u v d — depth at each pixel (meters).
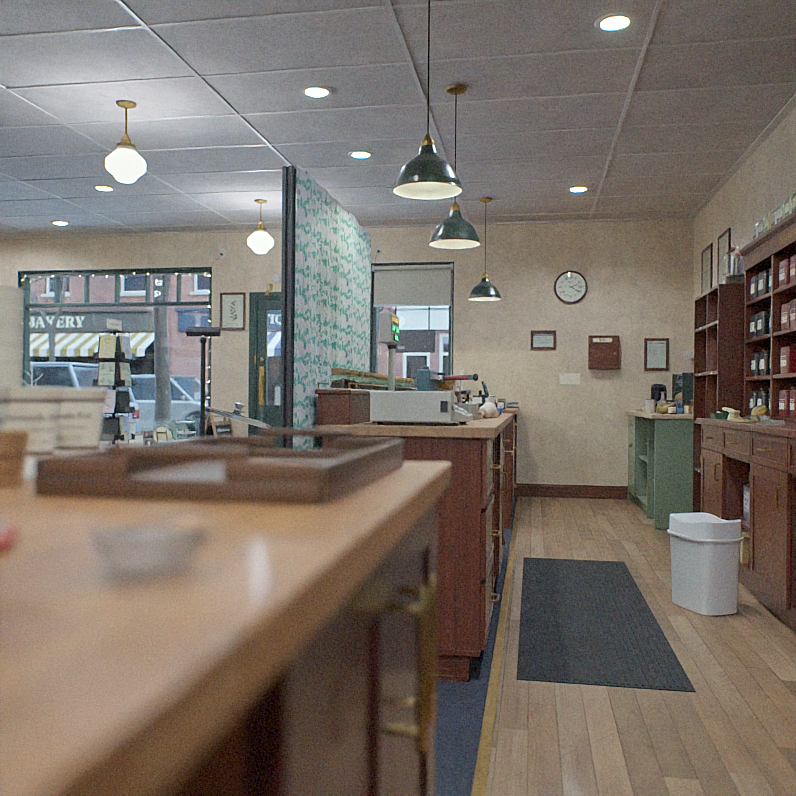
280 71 4.360
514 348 8.133
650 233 7.896
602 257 7.978
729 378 5.245
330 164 6.126
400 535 0.783
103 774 0.241
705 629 3.484
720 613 3.713
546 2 3.582
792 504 3.419
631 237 7.929
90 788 0.234
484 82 4.504
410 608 0.815
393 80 4.485
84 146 5.734
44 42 4.039
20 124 5.277
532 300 8.101
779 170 5.105
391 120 5.134
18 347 1.289
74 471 0.795
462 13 3.692
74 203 7.456
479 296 7.007
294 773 0.504
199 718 0.311
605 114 4.995
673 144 5.572
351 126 5.255
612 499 7.924
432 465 1.205
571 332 8.032
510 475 6.112
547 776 2.120
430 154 3.347
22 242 9.119
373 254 8.393
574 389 8.027
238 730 0.471
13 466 0.877
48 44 4.062
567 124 5.183
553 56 4.150
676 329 7.853
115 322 5.942
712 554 3.691
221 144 5.660
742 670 2.961
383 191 6.918
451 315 8.244
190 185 6.773
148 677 0.293
